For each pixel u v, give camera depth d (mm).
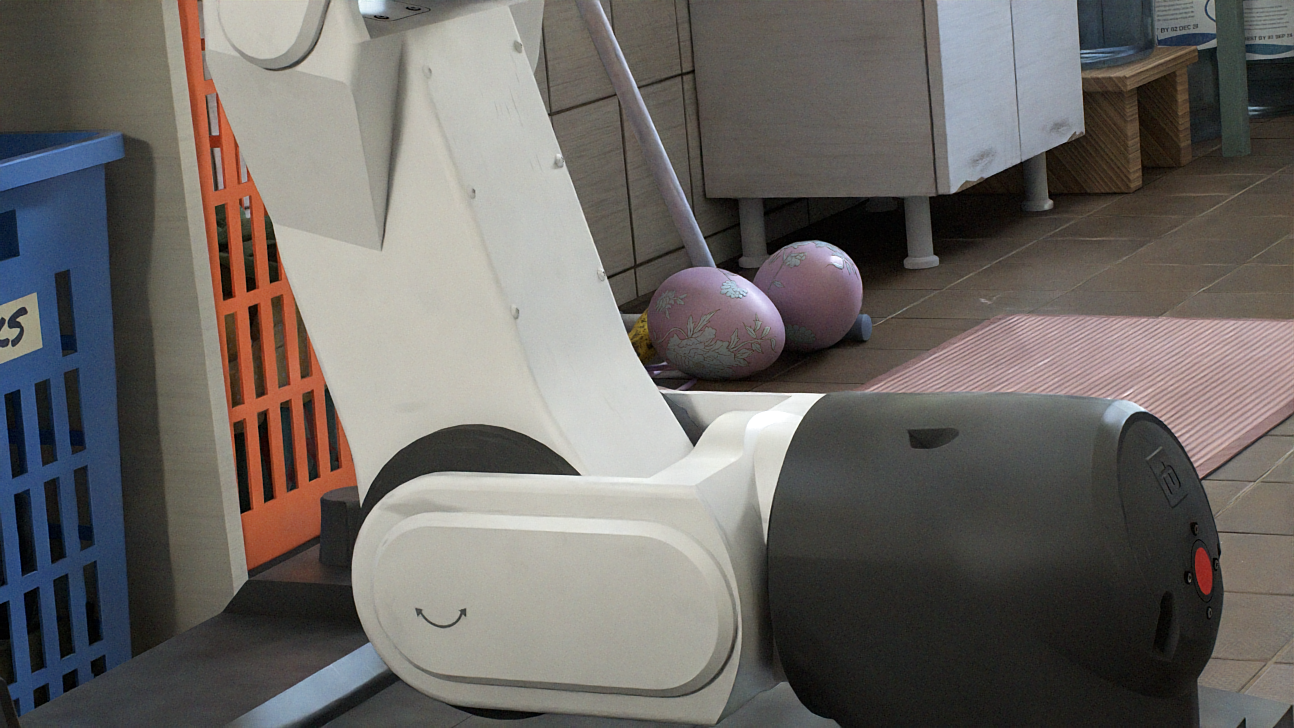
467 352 1436
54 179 1946
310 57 1390
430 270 1435
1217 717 1432
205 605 2086
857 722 1364
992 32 3701
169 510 2083
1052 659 1318
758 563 1371
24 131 2042
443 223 1426
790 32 3653
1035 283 3506
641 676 1373
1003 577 1314
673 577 1354
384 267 1446
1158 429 1368
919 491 1338
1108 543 1304
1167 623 1326
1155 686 1334
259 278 2224
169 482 2077
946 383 3021
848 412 1388
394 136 1427
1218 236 3689
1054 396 1367
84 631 2004
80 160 1947
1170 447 1368
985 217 3971
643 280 3631
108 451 2014
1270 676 2076
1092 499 1308
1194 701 1372
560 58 3451
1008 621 1316
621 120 3579
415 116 1420
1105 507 1308
